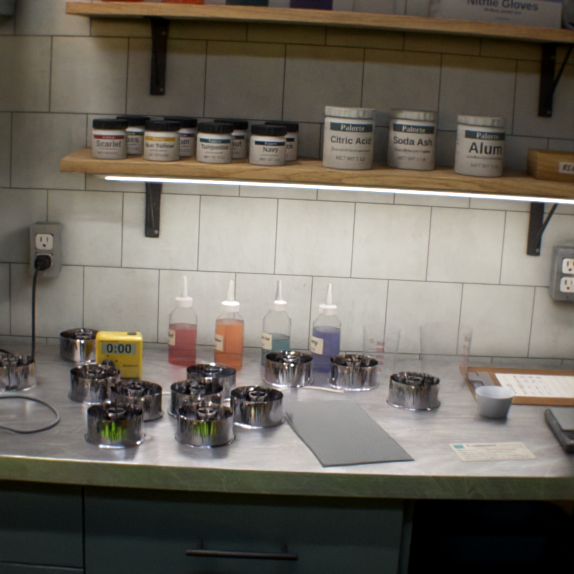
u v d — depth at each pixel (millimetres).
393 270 2163
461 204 2137
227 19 1913
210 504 1619
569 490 1606
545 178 1956
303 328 2185
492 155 1931
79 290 2159
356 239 2148
